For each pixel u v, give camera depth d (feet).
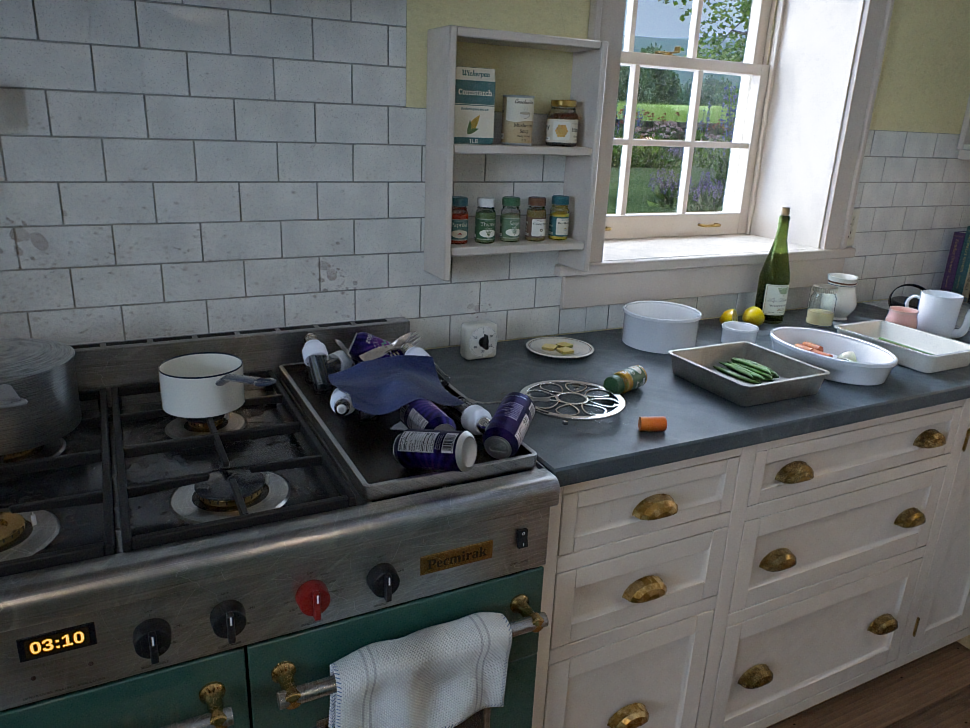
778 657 5.513
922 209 7.880
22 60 3.990
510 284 5.818
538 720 4.447
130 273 4.546
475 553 3.668
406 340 4.972
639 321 5.784
